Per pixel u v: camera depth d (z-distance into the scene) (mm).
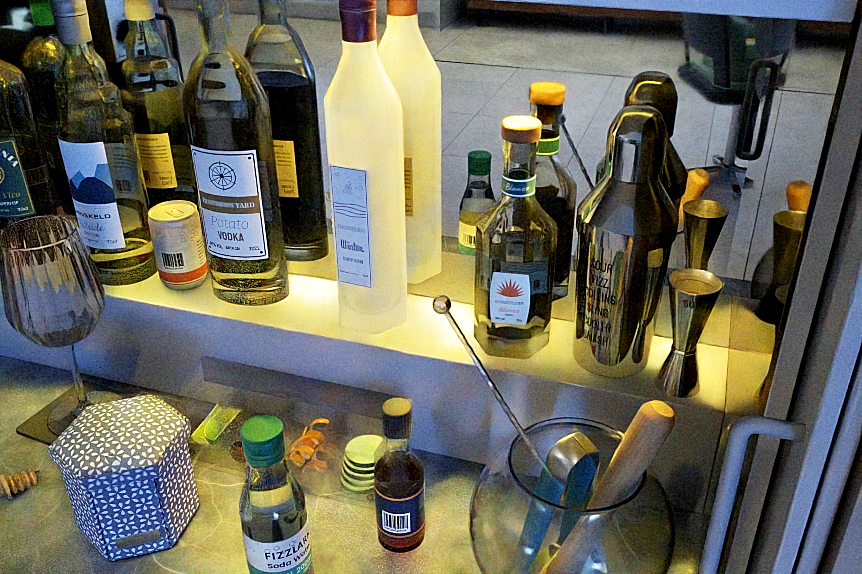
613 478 622
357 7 701
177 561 748
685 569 736
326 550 757
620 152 681
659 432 594
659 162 686
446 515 793
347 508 802
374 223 779
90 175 860
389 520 734
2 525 786
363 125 729
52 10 803
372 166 751
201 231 909
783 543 442
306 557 700
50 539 771
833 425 399
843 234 409
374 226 780
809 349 452
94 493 702
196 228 895
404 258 821
